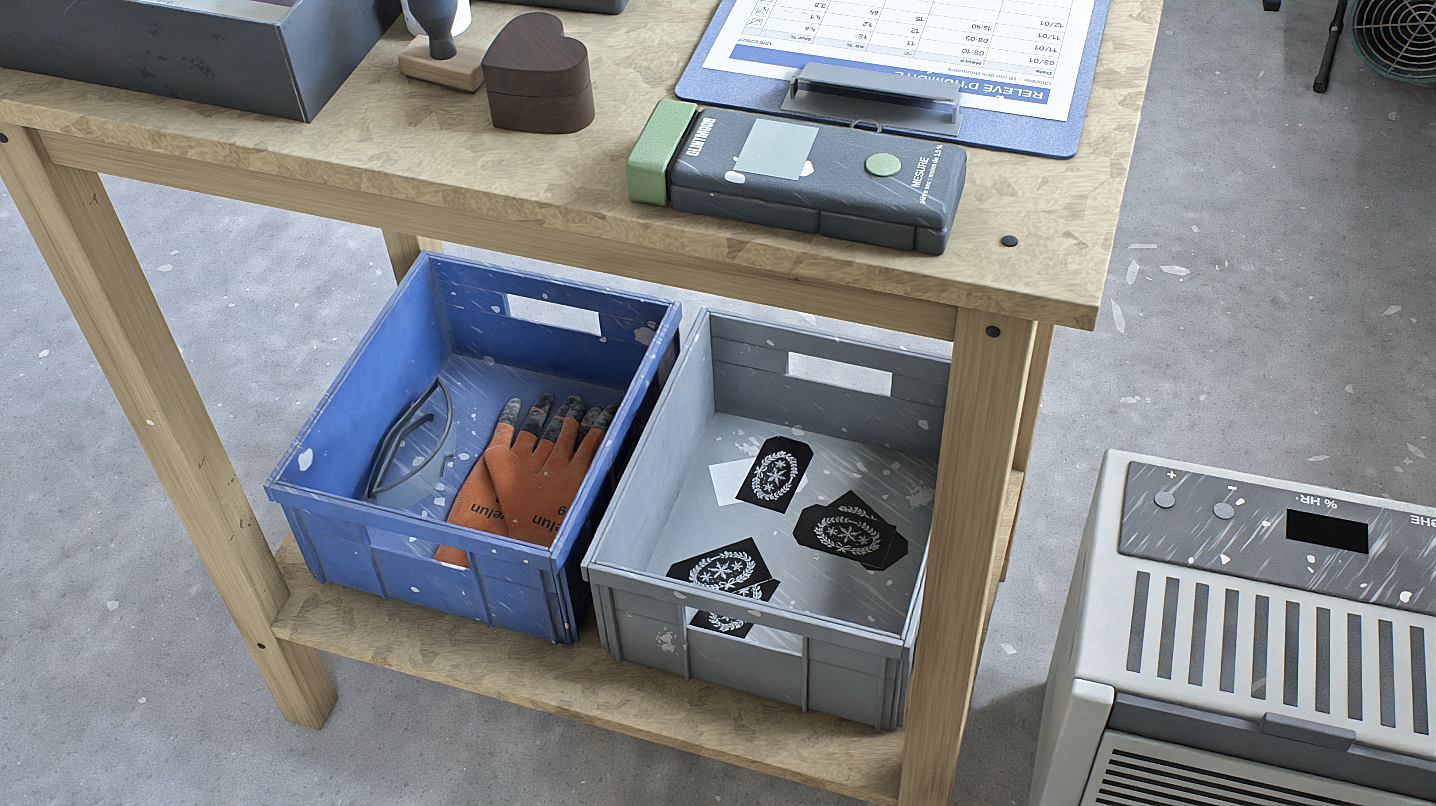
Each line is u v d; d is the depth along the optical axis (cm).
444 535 117.3
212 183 87.0
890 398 133.4
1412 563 107.6
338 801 137.9
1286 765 101.8
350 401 130.6
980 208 74.3
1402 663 102.4
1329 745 98.6
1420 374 169.7
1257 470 160.9
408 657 126.5
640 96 81.8
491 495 136.0
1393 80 208.2
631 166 73.6
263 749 141.9
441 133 80.2
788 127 74.8
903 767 111.3
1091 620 105.7
